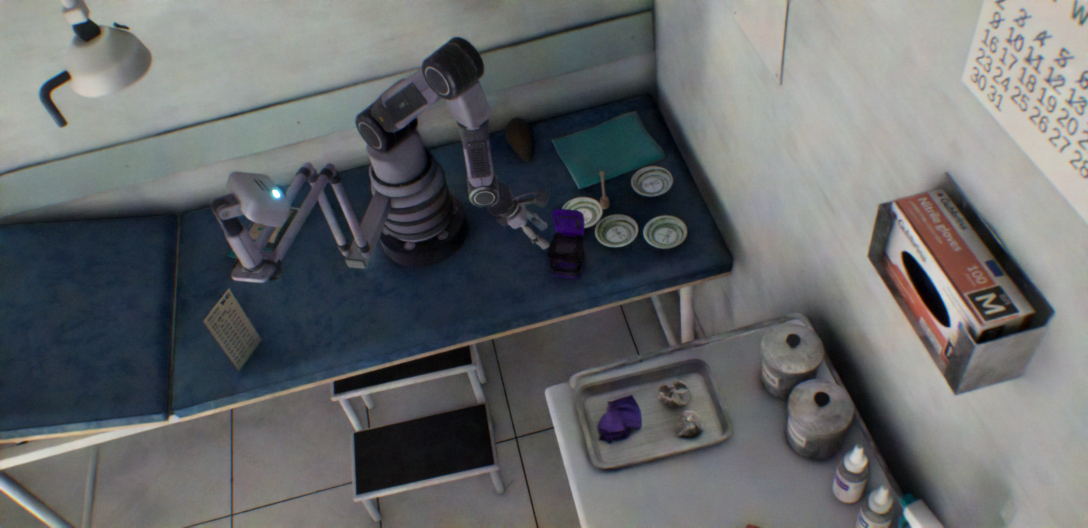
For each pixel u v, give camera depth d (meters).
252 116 2.132
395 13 2.031
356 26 2.034
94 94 1.475
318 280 2.058
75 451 2.698
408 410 2.632
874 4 1.092
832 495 1.347
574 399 1.513
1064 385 0.909
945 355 0.995
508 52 2.160
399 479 2.301
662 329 2.693
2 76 1.933
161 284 2.106
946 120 0.999
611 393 1.503
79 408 1.859
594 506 1.387
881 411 1.409
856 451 1.247
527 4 2.090
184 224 2.240
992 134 0.919
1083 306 0.846
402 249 2.017
